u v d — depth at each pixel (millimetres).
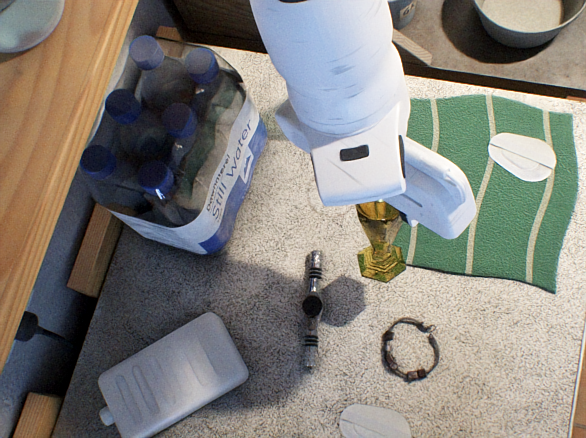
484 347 773
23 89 418
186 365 785
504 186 823
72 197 835
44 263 805
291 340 809
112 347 841
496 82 929
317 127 506
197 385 776
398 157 493
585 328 763
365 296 812
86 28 425
